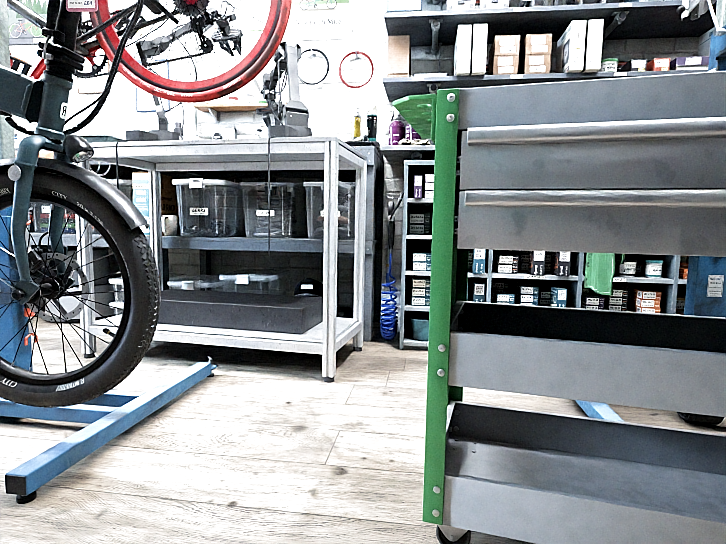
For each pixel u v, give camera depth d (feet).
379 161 7.975
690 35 7.074
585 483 2.964
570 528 2.337
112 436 3.798
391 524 2.899
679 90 2.033
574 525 2.330
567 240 2.232
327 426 4.302
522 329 3.381
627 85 2.089
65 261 3.385
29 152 2.980
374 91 9.036
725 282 4.860
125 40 3.209
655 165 2.097
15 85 3.044
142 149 5.792
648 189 2.151
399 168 7.954
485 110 2.274
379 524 2.897
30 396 3.287
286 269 9.639
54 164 3.094
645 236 2.134
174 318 6.234
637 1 6.233
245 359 6.393
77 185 3.105
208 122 9.559
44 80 3.037
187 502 3.087
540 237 2.266
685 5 5.617
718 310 4.896
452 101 2.300
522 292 6.869
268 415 4.525
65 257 3.382
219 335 5.854
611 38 7.240
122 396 4.433
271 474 3.454
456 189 2.464
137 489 3.226
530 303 6.857
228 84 4.959
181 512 2.979
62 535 2.739
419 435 4.152
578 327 3.269
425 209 7.915
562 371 2.280
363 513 3.005
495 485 2.428
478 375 2.402
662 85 2.050
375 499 3.162
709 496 2.844
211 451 3.786
